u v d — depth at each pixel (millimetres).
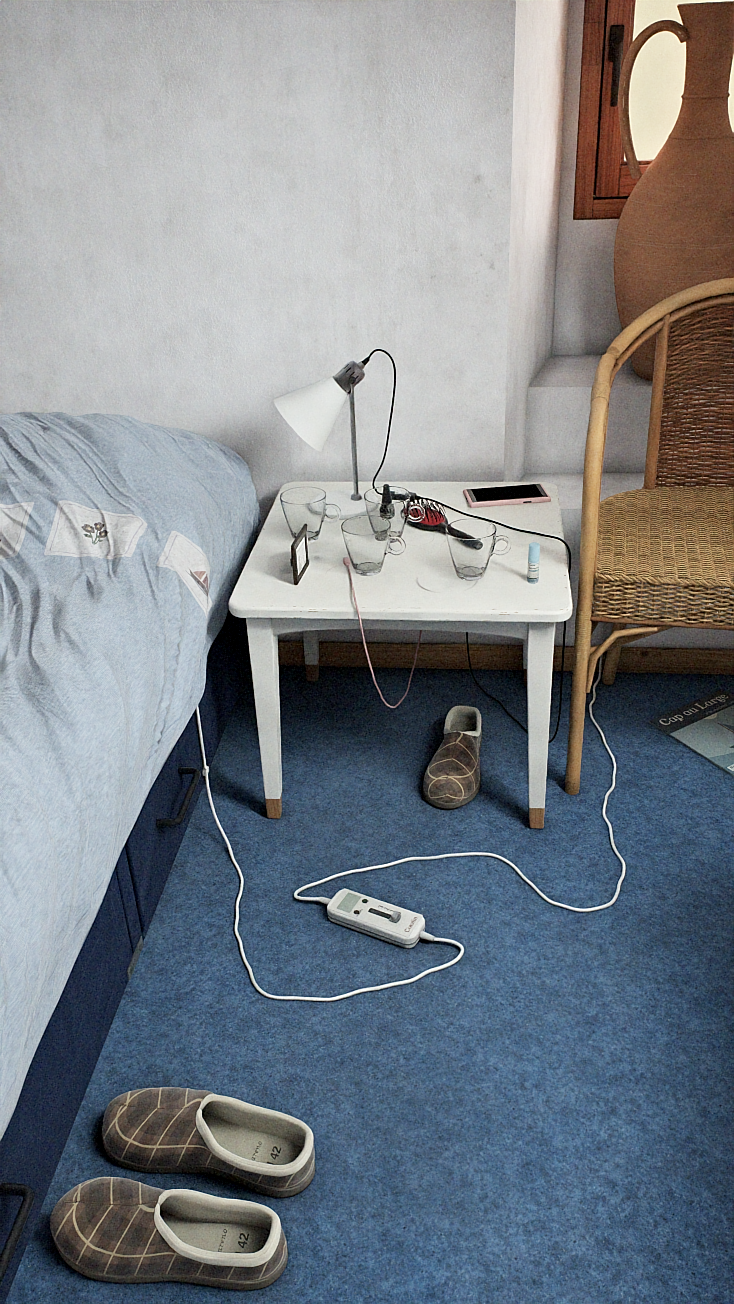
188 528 1757
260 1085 1471
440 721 2216
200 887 1816
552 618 1667
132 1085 1480
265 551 1898
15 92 1904
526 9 1823
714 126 2026
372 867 1834
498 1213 1299
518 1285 1225
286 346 2079
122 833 1378
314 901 1776
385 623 1743
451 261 1967
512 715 2224
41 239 2027
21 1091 1137
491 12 1764
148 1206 1238
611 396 2258
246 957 1675
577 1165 1349
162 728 1502
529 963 1640
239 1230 1278
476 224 1930
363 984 1618
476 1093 1446
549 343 2424
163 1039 1545
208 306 2056
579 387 2256
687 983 1593
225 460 2065
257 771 2093
